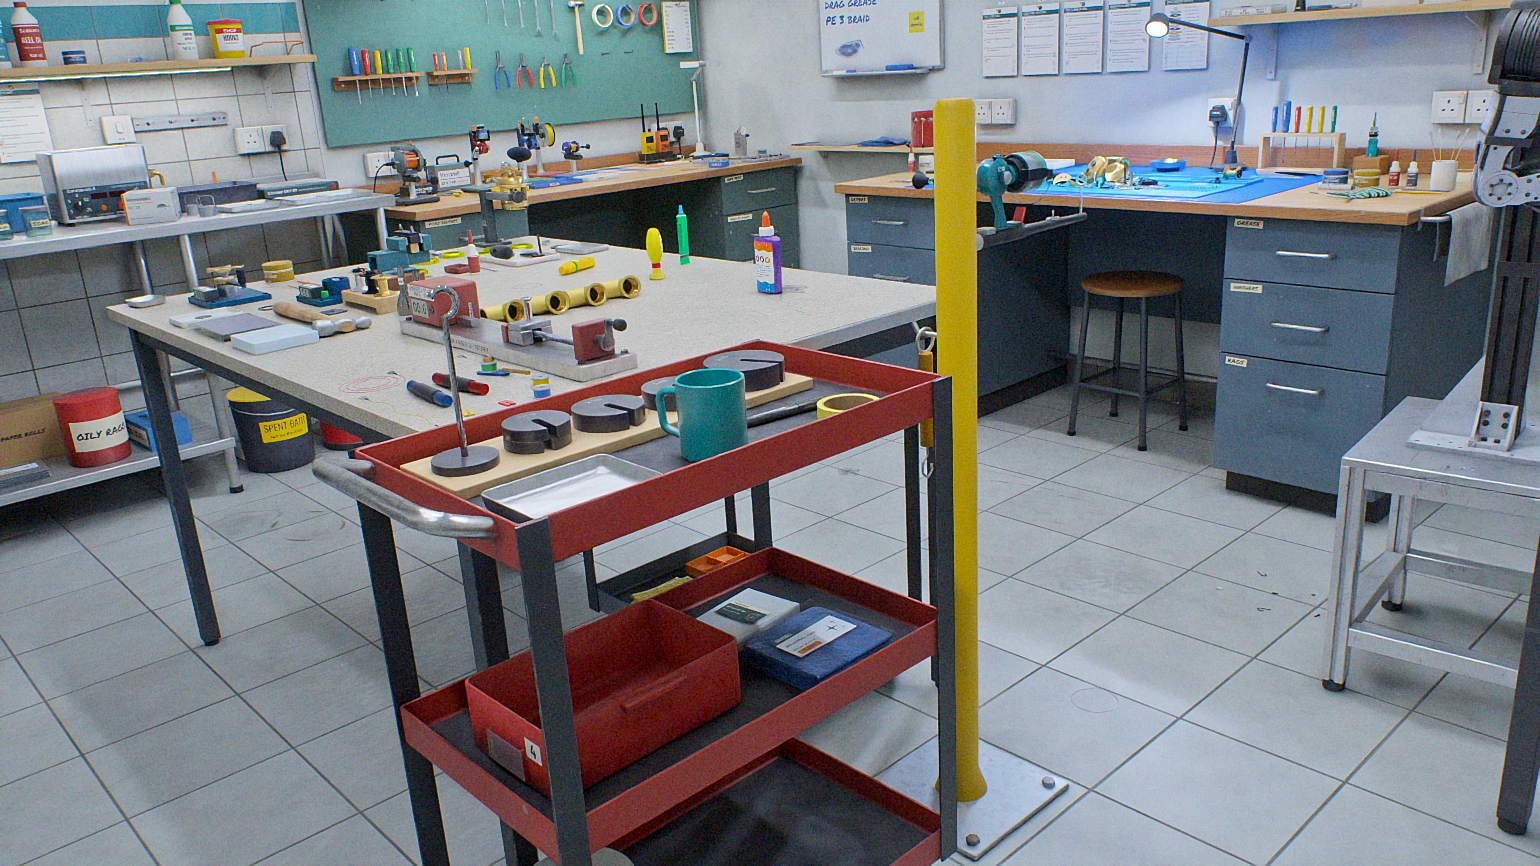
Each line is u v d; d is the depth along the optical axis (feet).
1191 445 11.810
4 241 10.571
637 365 5.604
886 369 5.010
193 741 7.570
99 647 8.944
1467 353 10.434
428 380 5.613
